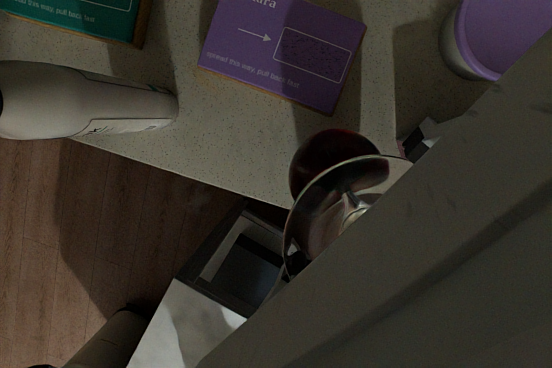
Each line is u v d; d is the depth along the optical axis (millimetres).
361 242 71
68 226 1380
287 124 346
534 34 255
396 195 70
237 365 90
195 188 1305
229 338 118
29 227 1394
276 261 1125
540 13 251
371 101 335
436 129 95
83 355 1122
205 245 787
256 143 352
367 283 57
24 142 1302
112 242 1383
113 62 340
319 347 58
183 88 343
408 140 114
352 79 331
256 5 289
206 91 342
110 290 1442
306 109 341
